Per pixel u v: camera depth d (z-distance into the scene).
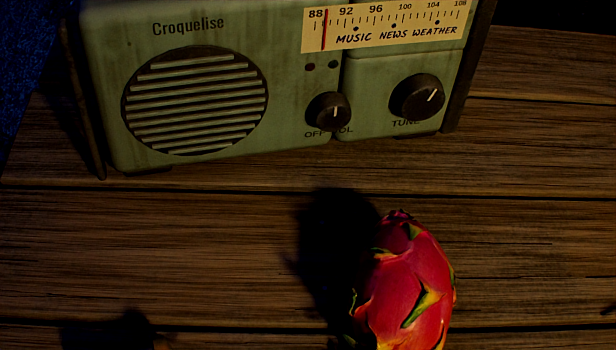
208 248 0.482
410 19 0.449
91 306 0.444
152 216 0.498
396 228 0.425
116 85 0.435
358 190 0.531
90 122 0.452
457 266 0.484
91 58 0.413
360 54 0.466
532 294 0.471
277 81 0.468
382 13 0.439
